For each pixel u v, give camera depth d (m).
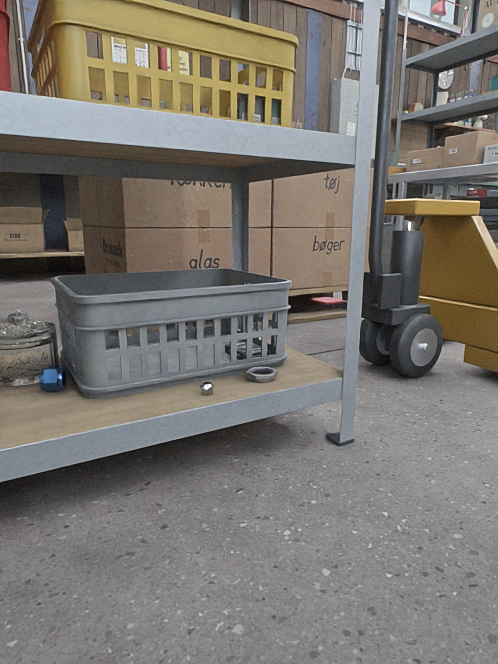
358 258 0.794
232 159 0.969
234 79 0.728
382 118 1.094
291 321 1.903
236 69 0.726
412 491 0.722
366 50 0.714
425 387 1.179
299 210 1.824
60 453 0.605
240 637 0.467
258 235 1.753
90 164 0.955
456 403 1.075
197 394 0.749
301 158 0.698
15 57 3.368
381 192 1.132
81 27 0.604
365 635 0.470
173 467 0.789
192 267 1.643
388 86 1.076
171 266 1.603
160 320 0.746
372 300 1.255
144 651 0.451
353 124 4.819
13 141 0.763
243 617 0.490
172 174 1.046
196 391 0.763
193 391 0.763
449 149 2.828
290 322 1.901
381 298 1.167
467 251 1.255
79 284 0.951
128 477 0.758
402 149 3.890
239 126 0.637
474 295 1.252
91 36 3.587
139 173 1.009
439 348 1.259
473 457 0.828
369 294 1.244
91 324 0.695
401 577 0.547
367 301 1.246
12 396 0.737
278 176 0.997
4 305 2.299
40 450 0.591
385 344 1.300
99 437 0.627
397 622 0.485
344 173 1.898
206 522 0.645
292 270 1.867
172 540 0.608
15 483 0.739
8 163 0.882
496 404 1.070
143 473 0.770
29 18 3.359
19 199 3.567
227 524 0.641
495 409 1.042
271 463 0.804
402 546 0.599
